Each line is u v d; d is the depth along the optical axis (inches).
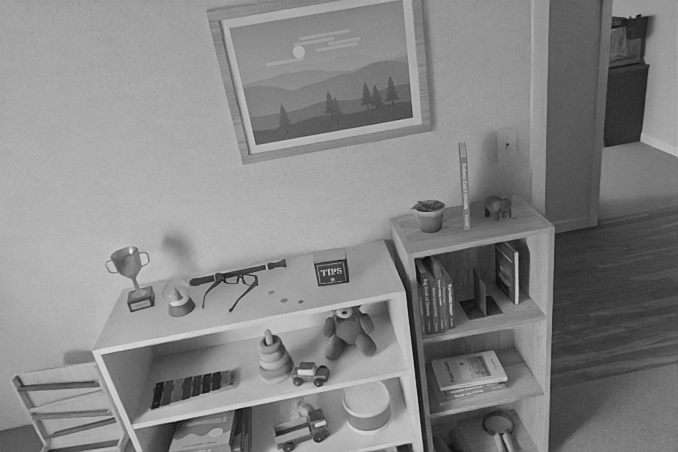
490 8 62.29
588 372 94.64
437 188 71.18
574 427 84.42
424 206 65.53
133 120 62.77
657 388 89.07
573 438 82.58
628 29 178.25
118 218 67.60
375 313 77.27
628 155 183.20
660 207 146.06
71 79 60.07
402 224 69.01
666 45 172.16
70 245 68.35
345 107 64.72
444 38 63.10
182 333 59.35
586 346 100.73
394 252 72.68
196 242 70.27
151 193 66.75
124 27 58.50
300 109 64.17
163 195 67.04
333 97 64.04
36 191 64.91
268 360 66.10
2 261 68.15
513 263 68.53
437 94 65.82
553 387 92.66
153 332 60.33
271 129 64.77
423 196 71.42
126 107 62.06
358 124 65.80
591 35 121.07
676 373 91.42
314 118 64.83
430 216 63.81
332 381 65.76
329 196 69.80
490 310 70.71
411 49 62.79
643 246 129.43
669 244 128.53
